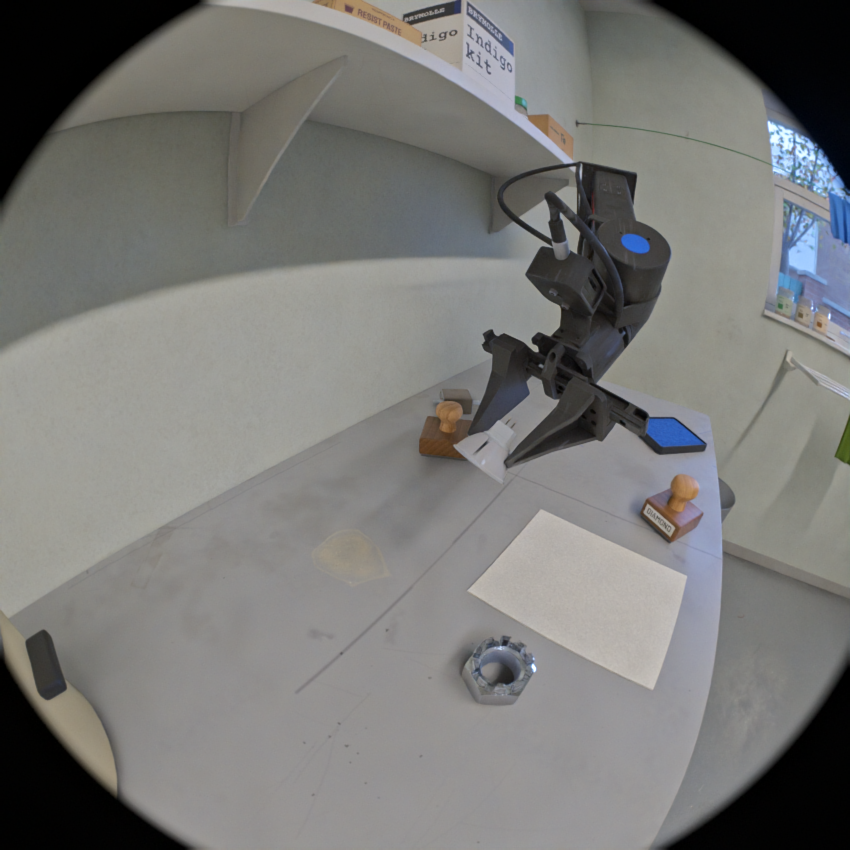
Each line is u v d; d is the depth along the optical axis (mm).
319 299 453
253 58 149
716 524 380
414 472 476
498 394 300
